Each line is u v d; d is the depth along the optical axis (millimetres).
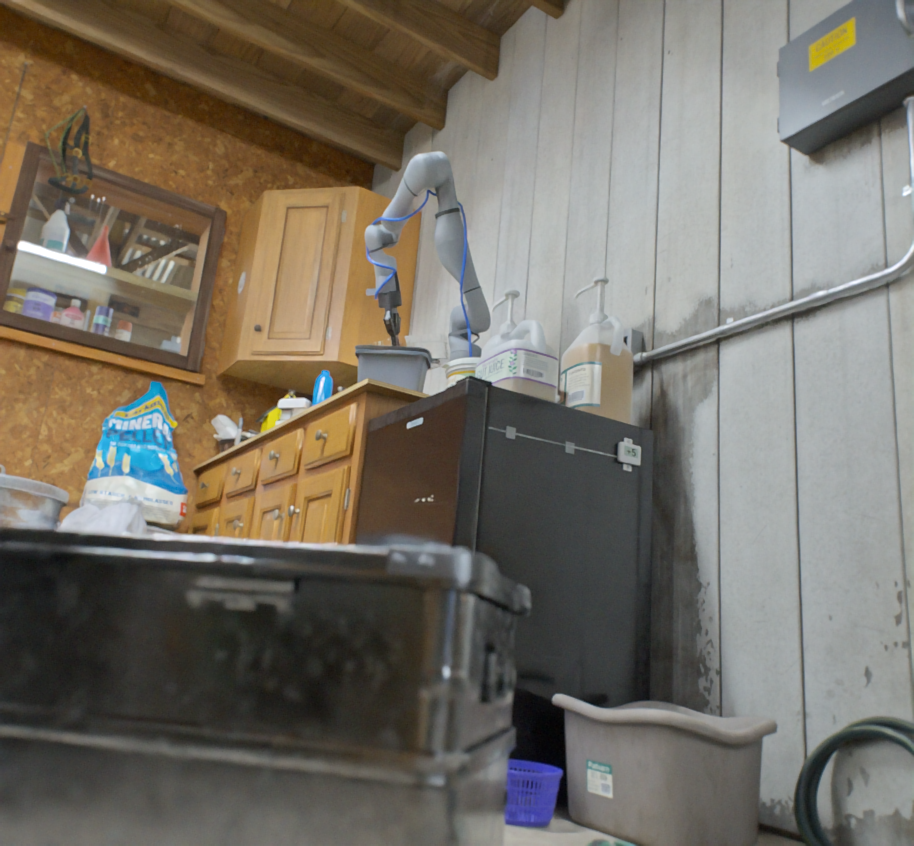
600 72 2578
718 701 1697
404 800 681
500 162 3019
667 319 2067
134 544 787
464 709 721
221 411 3527
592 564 1742
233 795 711
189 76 3375
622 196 2340
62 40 3472
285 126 3940
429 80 3525
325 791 696
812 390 1663
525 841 1274
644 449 1888
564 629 1671
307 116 3635
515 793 1382
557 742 1611
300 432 2406
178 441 3408
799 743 1525
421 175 2213
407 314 3395
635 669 1750
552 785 1406
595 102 2565
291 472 2397
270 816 699
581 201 2511
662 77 2316
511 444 1688
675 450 1945
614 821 1365
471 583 712
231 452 2988
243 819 703
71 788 742
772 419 1729
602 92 2544
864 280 1583
